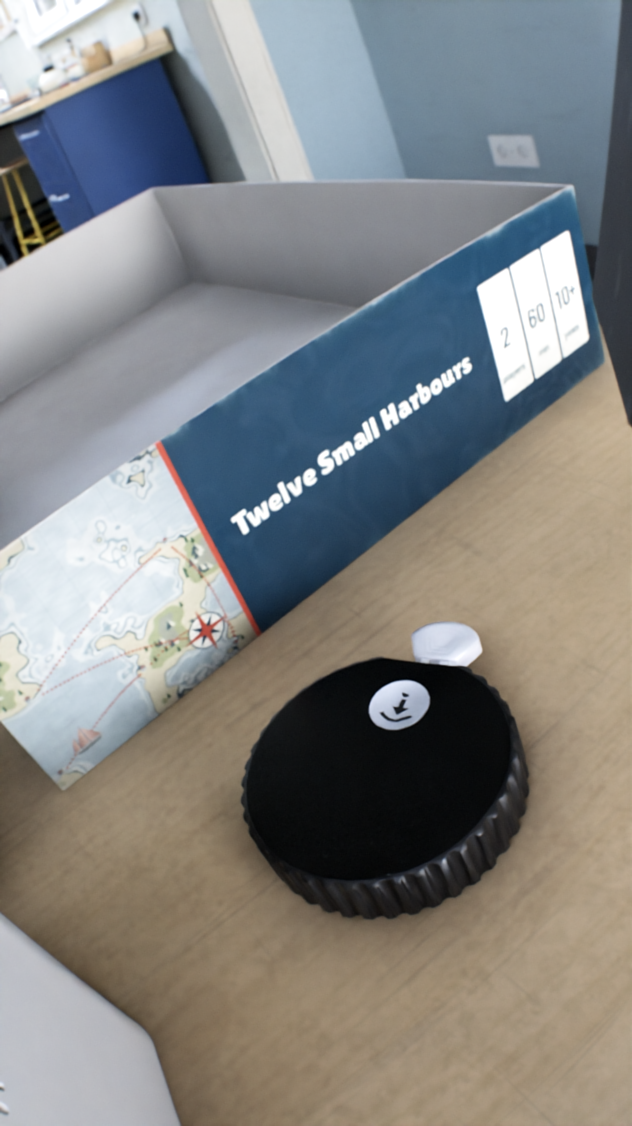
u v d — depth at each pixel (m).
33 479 0.460
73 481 0.440
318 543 0.301
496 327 0.316
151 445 0.247
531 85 1.868
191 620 0.279
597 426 0.331
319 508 0.295
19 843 0.260
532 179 2.085
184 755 0.268
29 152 3.195
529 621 0.264
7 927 0.153
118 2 3.056
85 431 0.485
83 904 0.234
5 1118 0.109
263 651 0.293
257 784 0.223
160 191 0.585
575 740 0.225
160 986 0.206
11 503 0.446
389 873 0.190
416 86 2.174
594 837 0.201
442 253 0.401
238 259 0.564
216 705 0.281
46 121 2.848
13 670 0.245
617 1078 0.155
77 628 0.254
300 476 0.285
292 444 0.278
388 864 0.192
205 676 0.291
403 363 0.294
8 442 0.517
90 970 0.216
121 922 0.225
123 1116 0.149
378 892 0.191
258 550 0.286
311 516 0.295
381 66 2.222
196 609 0.279
